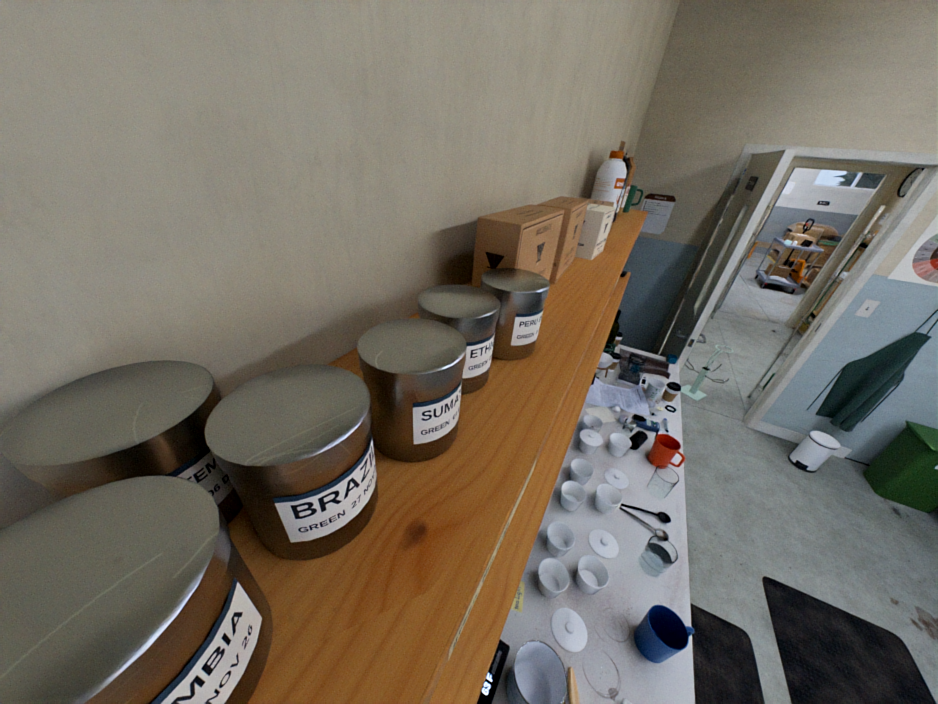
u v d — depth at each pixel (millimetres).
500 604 451
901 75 1767
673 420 1564
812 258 8020
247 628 134
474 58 418
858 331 2304
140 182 187
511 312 352
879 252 2081
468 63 411
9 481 178
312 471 151
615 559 999
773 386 2715
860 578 1881
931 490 2210
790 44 1895
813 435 2480
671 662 801
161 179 194
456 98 412
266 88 227
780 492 2351
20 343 167
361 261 356
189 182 206
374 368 209
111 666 85
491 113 496
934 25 1658
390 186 359
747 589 1789
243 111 219
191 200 210
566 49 676
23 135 149
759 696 1422
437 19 343
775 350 4242
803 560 1946
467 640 416
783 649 1568
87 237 175
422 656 158
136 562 105
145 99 178
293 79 240
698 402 3185
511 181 640
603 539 1031
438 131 401
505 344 374
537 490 609
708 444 2709
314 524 173
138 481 129
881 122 1866
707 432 2831
